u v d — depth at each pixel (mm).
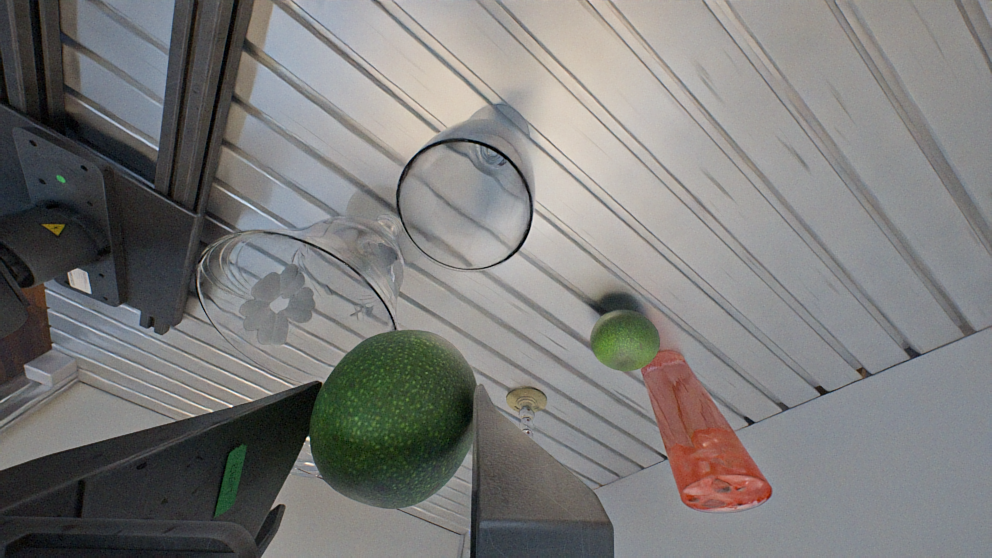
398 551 688
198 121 267
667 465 519
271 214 350
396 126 282
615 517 540
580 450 535
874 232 294
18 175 305
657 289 349
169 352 494
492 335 410
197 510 75
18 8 238
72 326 481
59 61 277
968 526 283
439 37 244
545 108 264
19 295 283
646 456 526
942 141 251
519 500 51
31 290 1478
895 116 245
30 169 289
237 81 275
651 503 506
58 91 288
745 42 238
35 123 276
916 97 237
